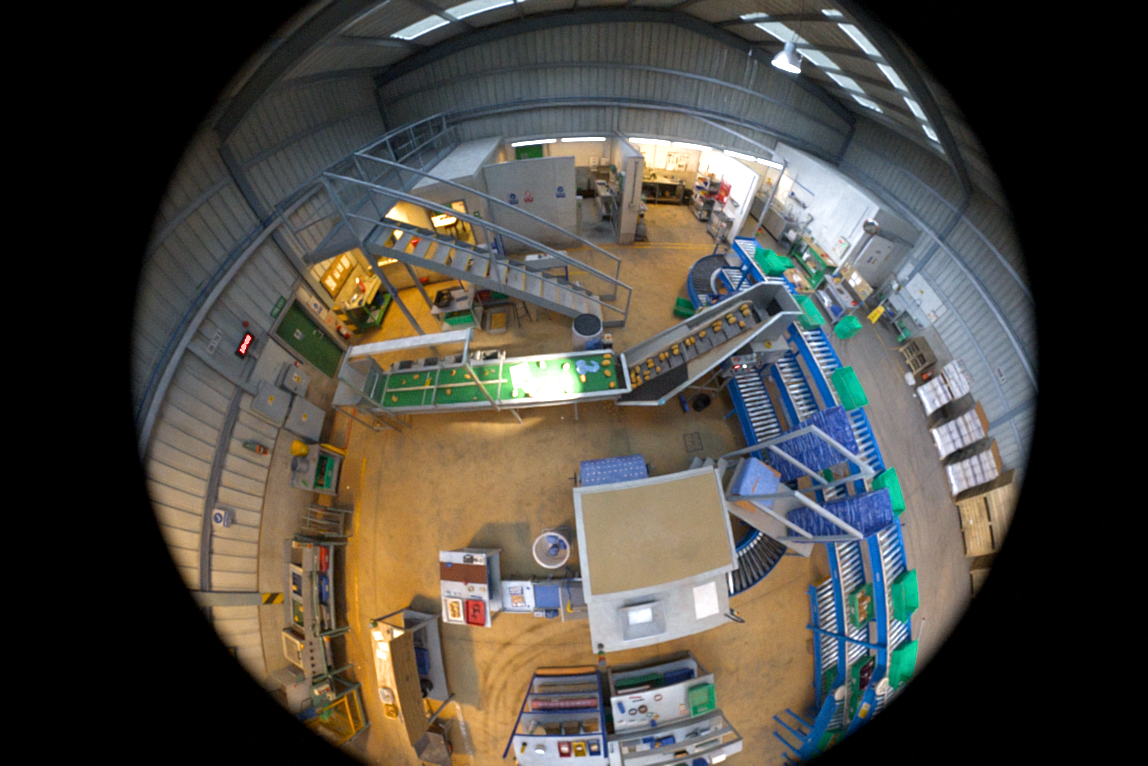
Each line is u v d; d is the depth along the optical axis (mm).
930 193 2839
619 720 1267
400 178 3433
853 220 4446
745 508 2367
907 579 1036
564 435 3970
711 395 4298
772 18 1693
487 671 2007
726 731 831
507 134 6138
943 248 2991
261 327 2348
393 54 2738
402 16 1390
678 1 2433
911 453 3229
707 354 3268
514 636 2362
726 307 3276
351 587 2374
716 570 1620
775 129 5757
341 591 2286
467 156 4809
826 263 5420
